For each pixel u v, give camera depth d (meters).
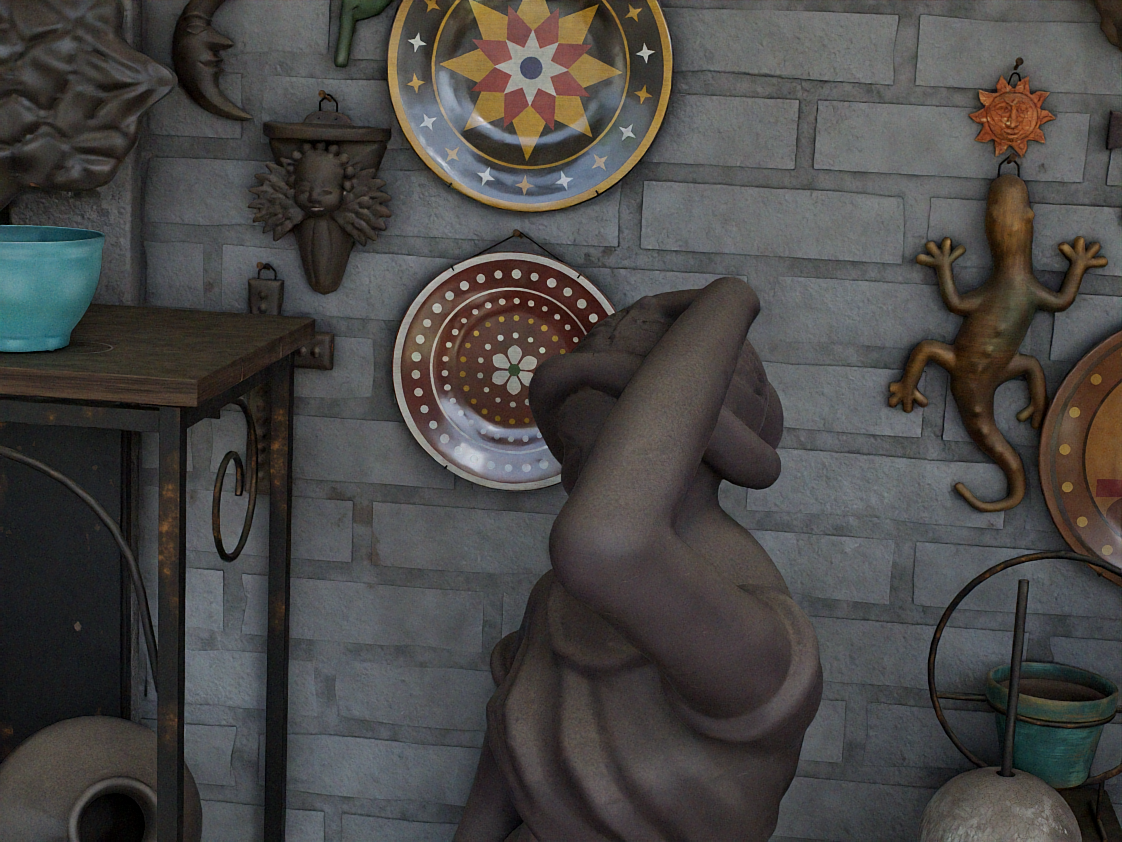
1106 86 2.016
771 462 1.864
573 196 2.082
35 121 1.972
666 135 2.081
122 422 1.765
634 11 2.042
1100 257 2.039
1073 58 2.015
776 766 1.835
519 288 2.115
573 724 1.834
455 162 2.095
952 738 2.052
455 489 2.186
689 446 1.625
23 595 2.208
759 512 2.147
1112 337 2.034
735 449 1.811
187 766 2.085
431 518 2.193
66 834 1.956
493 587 2.200
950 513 2.117
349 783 2.264
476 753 2.238
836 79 2.050
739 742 1.727
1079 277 2.038
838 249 2.080
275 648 2.186
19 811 1.970
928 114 2.043
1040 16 2.015
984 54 2.025
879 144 2.055
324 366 2.157
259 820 2.286
